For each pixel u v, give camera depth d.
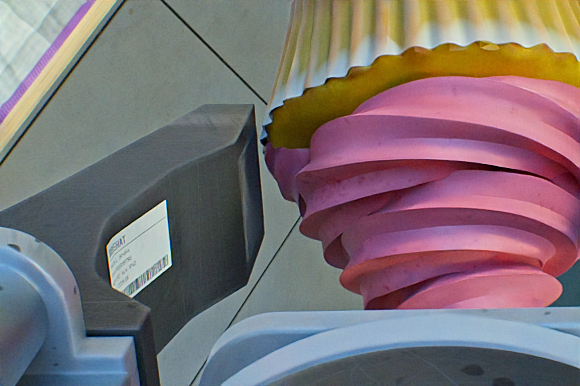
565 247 0.171
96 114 1.349
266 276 1.611
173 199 0.155
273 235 1.604
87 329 0.111
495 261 0.165
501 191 0.161
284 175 0.184
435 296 0.161
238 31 1.478
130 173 0.153
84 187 0.148
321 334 0.083
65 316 0.106
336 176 0.164
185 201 0.158
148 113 1.403
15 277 0.103
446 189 0.161
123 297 0.118
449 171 0.160
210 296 0.167
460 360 0.076
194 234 0.161
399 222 0.161
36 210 0.141
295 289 1.660
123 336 0.111
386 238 0.163
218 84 1.473
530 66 0.162
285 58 0.179
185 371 1.539
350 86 0.165
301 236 1.645
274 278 1.624
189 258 0.161
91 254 0.128
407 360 0.076
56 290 0.104
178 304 0.159
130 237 0.143
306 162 0.181
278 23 1.525
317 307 1.703
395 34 0.162
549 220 0.163
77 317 0.108
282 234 1.616
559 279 1.719
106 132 1.364
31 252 0.104
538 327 0.082
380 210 0.166
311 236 0.184
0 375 0.094
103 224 0.136
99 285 0.120
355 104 0.167
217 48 1.459
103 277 0.133
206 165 0.160
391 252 0.160
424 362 0.076
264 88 1.532
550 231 0.164
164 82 1.410
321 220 0.173
